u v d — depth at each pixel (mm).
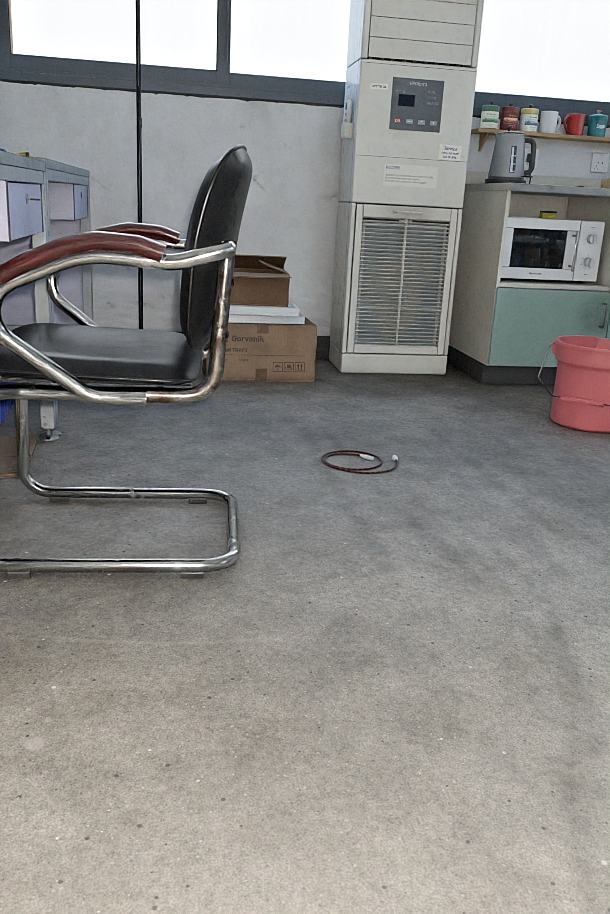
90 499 1996
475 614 1531
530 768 1114
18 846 934
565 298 3470
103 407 2852
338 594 1580
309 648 1383
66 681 1253
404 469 2357
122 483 2118
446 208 3592
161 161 3574
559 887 919
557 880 928
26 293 3502
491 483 2277
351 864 935
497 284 3424
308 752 1121
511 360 3517
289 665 1329
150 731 1147
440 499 2129
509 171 3523
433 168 3447
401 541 1847
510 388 3529
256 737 1147
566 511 2093
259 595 1559
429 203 3489
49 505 1944
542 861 955
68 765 1070
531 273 3509
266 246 3757
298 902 880
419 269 3589
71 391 1445
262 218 3716
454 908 884
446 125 3402
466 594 1609
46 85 3413
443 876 925
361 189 3426
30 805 997
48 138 3475
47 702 1199
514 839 986
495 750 1147
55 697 1212
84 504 1962
